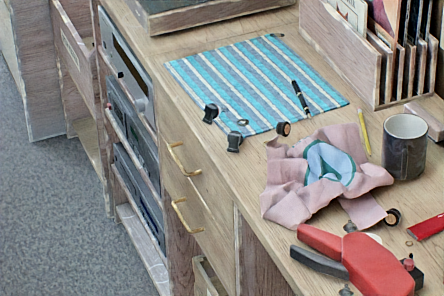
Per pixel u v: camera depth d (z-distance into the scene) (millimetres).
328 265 1762
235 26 2468
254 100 2211
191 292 2783
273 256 1855
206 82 2273
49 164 3506
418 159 1960
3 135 3649
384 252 1767
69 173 3463
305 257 1783
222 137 2117
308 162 1965
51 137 3629
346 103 2190
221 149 2085
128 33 2461
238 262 2119
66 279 3060
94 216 3283
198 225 2335
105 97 2995
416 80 2184
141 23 2442
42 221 3272
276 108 2185
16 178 3451
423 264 1801
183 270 2731
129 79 2665
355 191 1905
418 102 2192
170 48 2399
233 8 2453
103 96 2991
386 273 1726
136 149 2775
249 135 2114
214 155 2070
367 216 1891
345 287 1742
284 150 1970
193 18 2427
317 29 2333
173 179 2445
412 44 2124
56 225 3255
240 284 2152
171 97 2240
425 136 1943
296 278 1785
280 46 2381
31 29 3386
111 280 3050
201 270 2614
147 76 2520
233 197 1992
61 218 3281
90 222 3261
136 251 3147
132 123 2752
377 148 2069
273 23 2473
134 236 3096
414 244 1842
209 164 2089
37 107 3545
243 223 2067
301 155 1957
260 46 2384
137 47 2410
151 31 2404
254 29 2454
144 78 2518
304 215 1870
